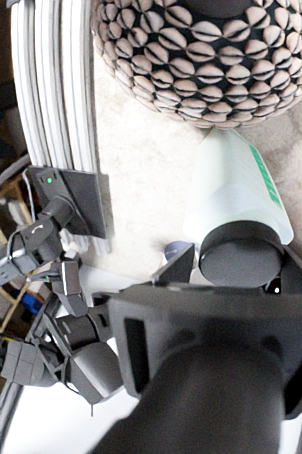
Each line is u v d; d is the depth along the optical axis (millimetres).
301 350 56
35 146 336
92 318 229
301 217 323
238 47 73
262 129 245
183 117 149
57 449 218
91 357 175
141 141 317
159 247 500
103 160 362
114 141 328
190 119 141
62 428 277
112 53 100
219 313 60
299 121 212
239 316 56
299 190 288
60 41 202
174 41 77
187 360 55
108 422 318
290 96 96
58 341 192
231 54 77
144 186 382
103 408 348
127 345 77
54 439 242
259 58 76
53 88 250
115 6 69
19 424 243
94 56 222
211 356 53
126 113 286
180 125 281
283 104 107
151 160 338
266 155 271
